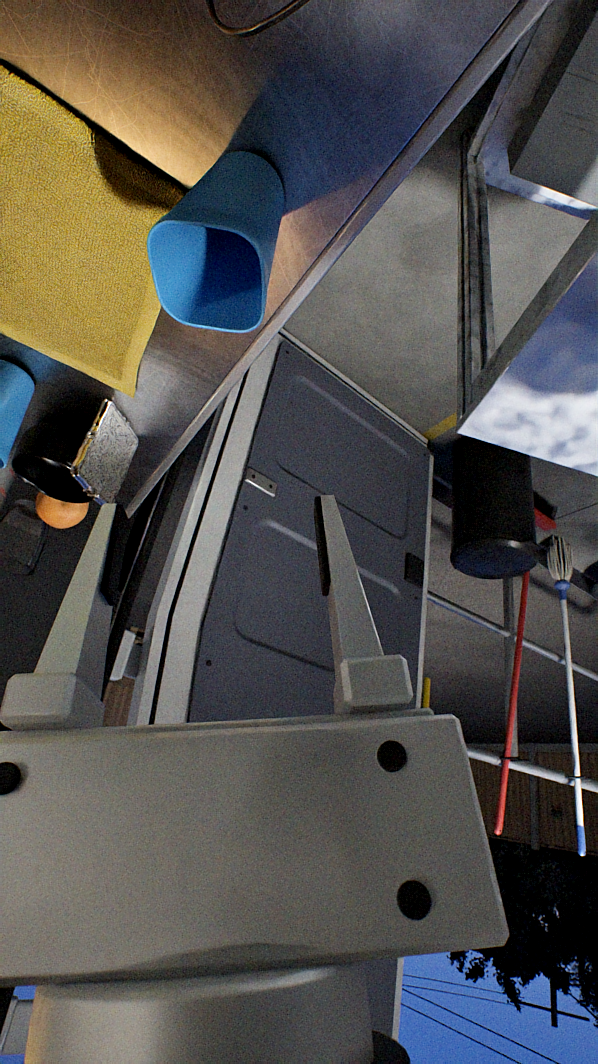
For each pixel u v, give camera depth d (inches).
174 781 3.79
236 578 45.25
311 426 58.25
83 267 14.88
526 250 47.69
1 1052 27.84
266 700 43.40
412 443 69.75
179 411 20.36
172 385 19.07
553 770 72.44
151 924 3.25
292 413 56.90
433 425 71.48
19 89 10.84
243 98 10.56
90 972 3.09
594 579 102.24
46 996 2.99
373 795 3.76
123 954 3.15
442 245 48.82
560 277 18.42
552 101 30.08
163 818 3.64
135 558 39.30
